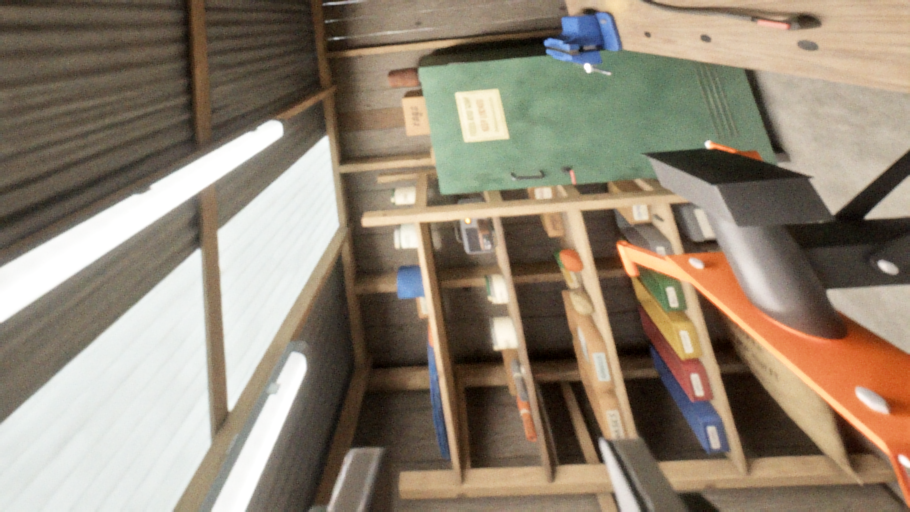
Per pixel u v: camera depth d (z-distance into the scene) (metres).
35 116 0.551
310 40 1.592
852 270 0.425
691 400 1.006
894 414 0.311
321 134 1.530
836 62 0.297
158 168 0.736
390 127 1.555
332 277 1.368
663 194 1.078
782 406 1.031
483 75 1.116
